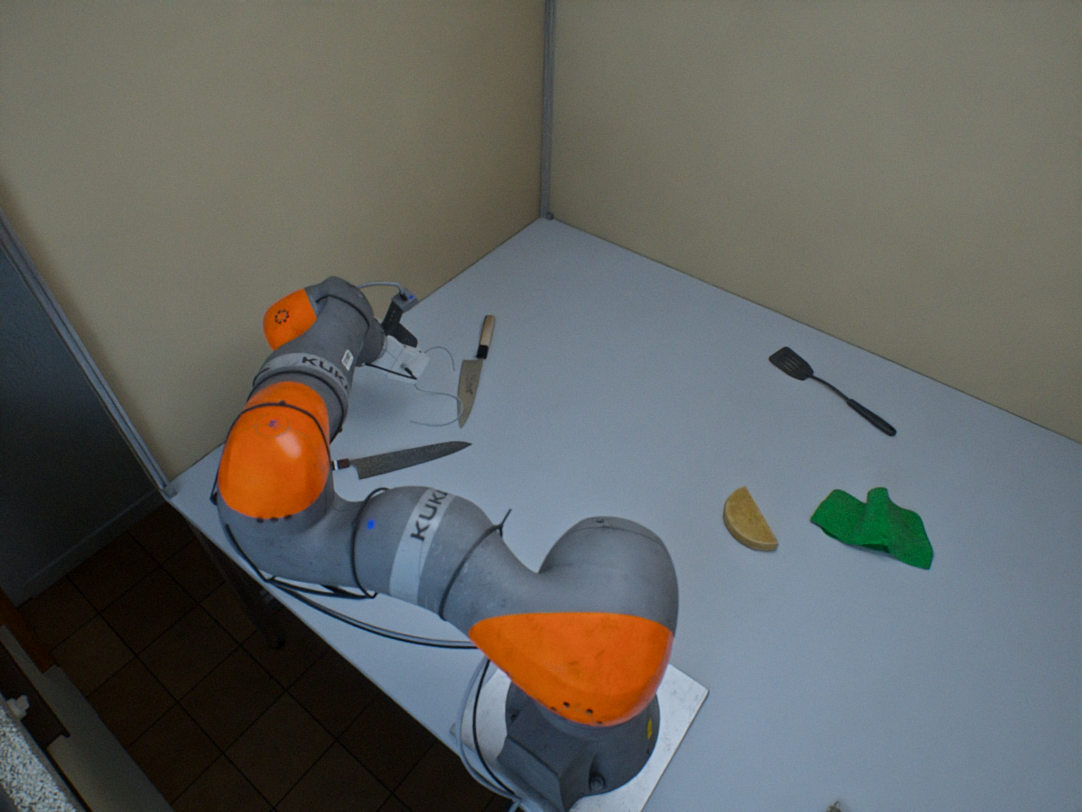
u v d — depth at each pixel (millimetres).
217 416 1360
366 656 1101
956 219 1359
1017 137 1211
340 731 1695
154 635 1851
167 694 1742
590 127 1770
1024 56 1135
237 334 1309
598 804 948
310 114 1219
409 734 1695
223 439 1401
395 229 1547
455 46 1438
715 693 1073
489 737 1008
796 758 1007
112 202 1000
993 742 1025
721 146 1580
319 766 1636
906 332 1569
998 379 1497
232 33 1033
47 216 933
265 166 1192
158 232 1082
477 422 1463
